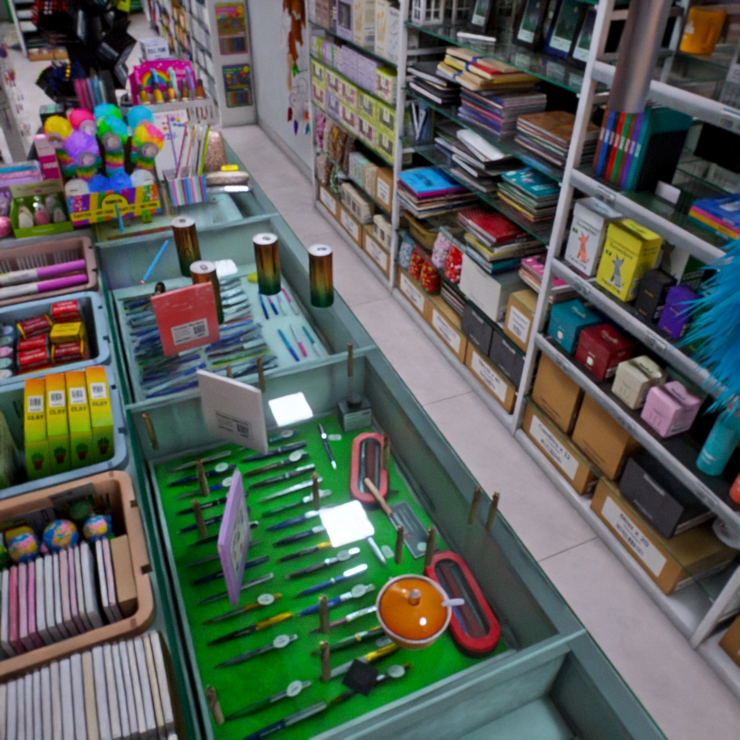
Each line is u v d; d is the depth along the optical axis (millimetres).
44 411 1135
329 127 3533
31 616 877
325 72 3323
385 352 2812
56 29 2167
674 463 1639
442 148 2515
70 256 1801
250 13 4773
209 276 1327
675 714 1600
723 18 1412
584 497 2111
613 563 1959
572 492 2128
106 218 1836
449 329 2715
